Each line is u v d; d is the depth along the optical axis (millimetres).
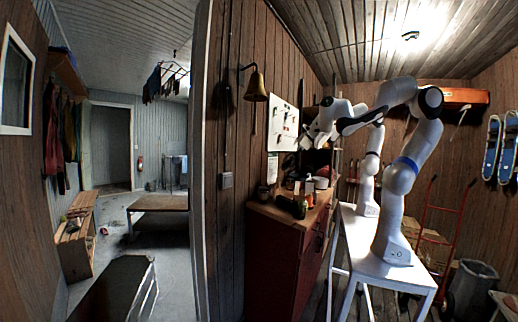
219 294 861
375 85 1931
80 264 990
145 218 2093
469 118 1084
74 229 1018
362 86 2060
